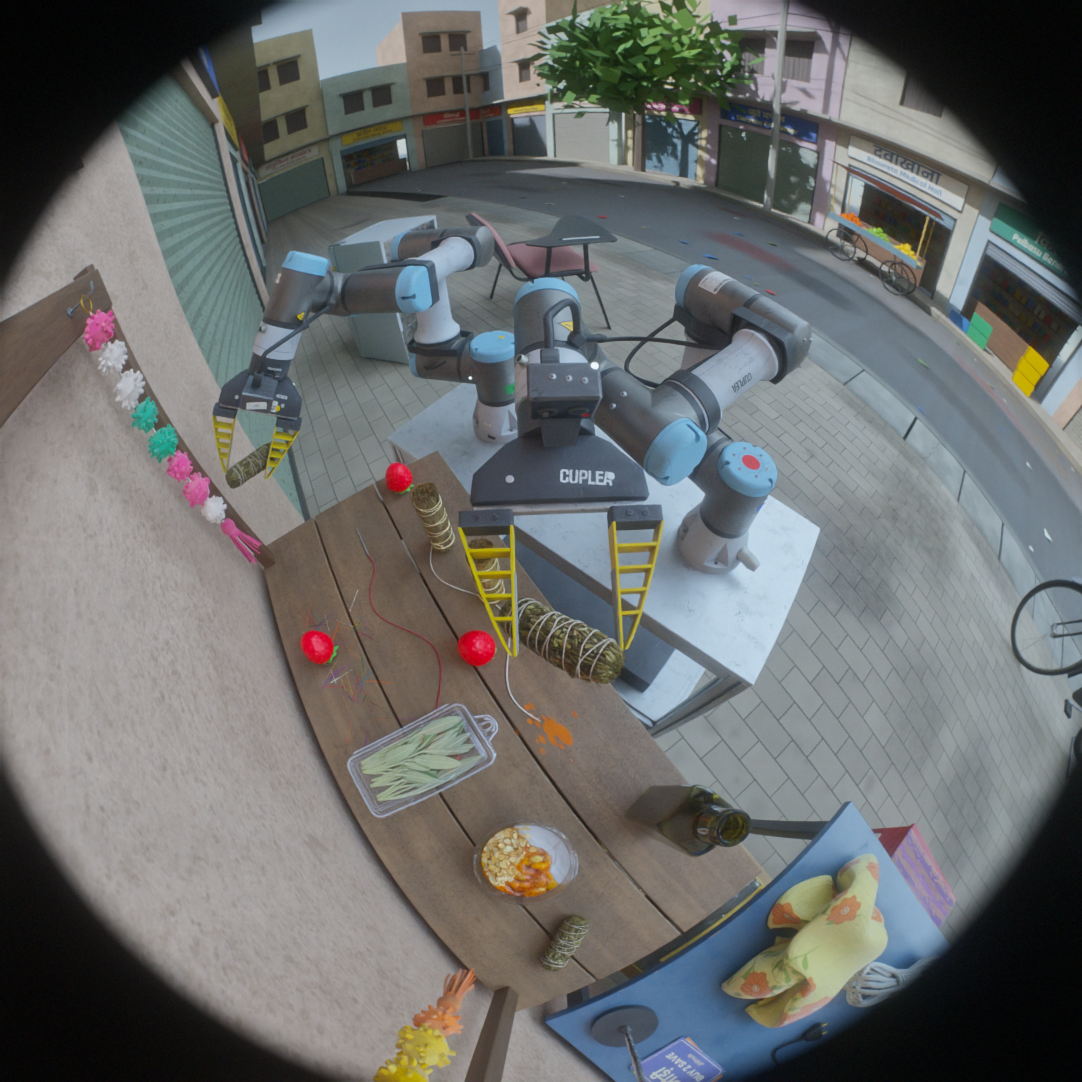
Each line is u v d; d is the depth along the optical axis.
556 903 0.355
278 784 0.348
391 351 2.302
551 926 0.332
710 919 0.625
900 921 0.207
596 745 0.481
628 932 0.317
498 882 0.340
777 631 0.595
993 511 1.567
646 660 1.081
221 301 1.282
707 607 0.630
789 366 0.364
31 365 0.087
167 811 0.149
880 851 0.323
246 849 0.209
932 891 0.372
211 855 0.160
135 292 0.337
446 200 5.976
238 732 0.339
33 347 0.086
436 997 0.207
